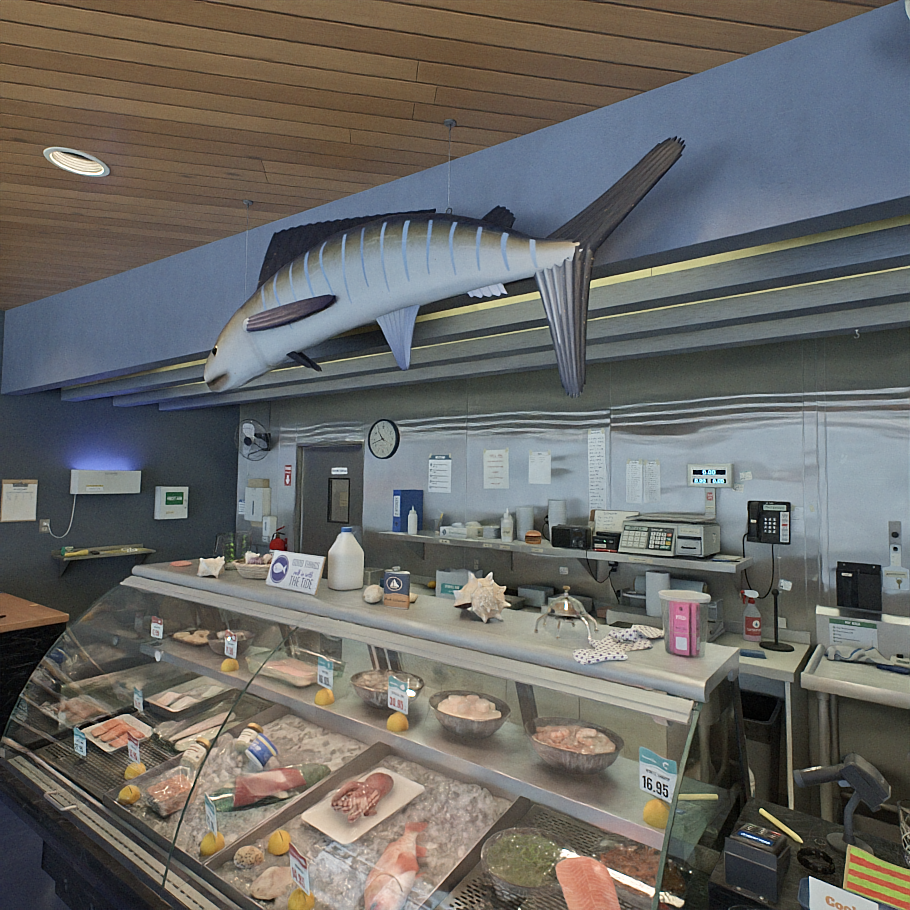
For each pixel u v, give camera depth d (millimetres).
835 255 1695
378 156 2035
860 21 1350
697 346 2678
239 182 2279
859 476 2999
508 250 1620
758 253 1812
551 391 4057
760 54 1469
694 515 3387
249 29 1472
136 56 1596
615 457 3761
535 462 4103
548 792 1484
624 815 1386
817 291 2063
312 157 2064
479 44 1483
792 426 3184
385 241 1839
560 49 1488
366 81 1644
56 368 4005
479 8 1369
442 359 3045
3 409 4631
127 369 3464
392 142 1944
